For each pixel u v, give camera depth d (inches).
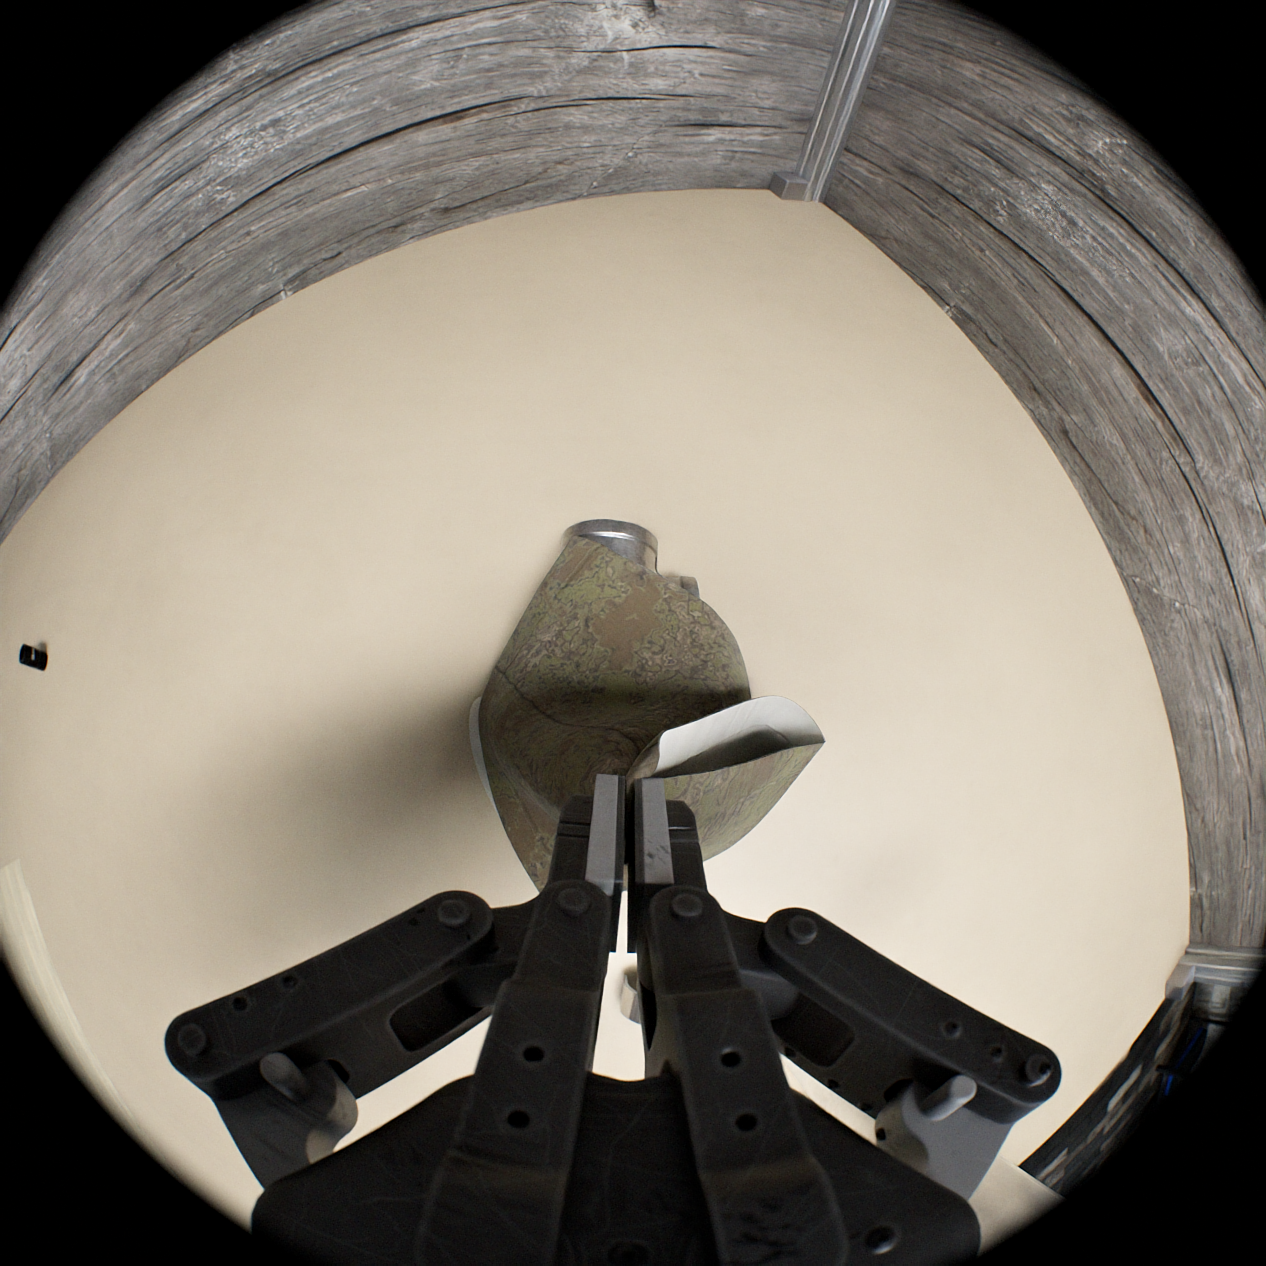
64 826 8.20
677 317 15.11
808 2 6.68
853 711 11.79
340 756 10.54
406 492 12.53
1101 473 13.48
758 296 15.91
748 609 12.30
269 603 11.38
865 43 8.23
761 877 10.56
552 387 13.80
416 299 14.84
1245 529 6.98
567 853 3.50
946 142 10.55
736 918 2.94
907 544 13.27
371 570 11.86
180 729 10.12
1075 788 11.59
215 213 8.81
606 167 16.02
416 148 11.51
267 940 8.88
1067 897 10.53
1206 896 9.09
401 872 9.95
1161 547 11.54
